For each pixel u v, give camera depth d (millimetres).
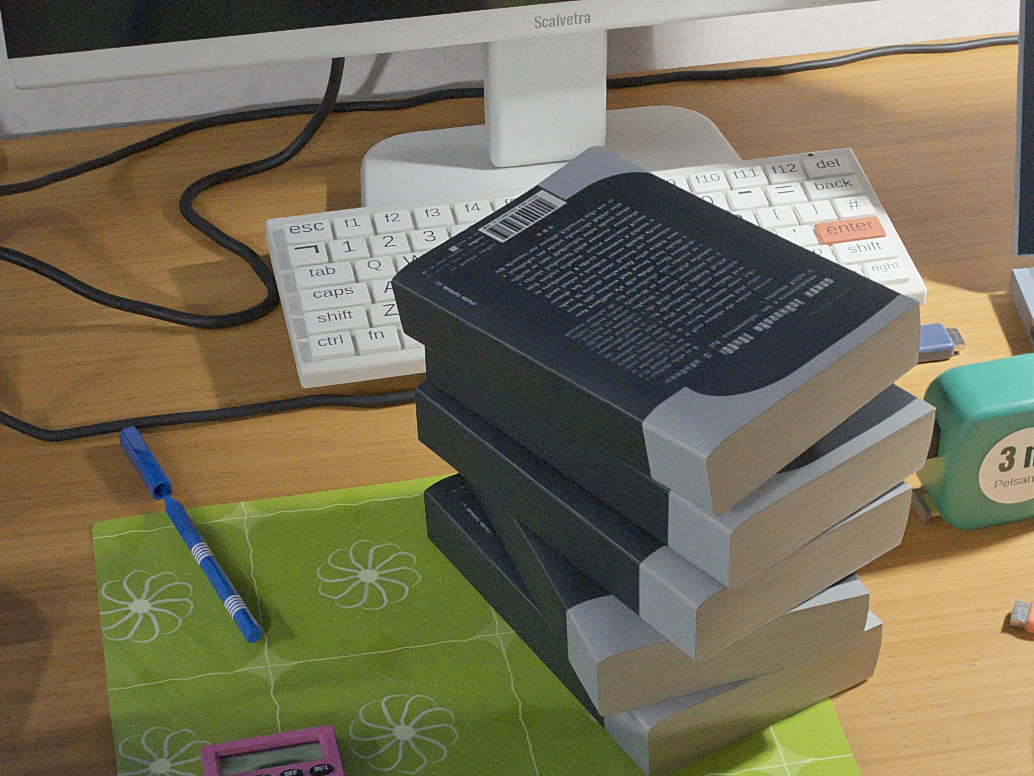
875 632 990
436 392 1000
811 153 1260
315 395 1148
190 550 1061
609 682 934
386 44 1186
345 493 1099
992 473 1056
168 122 1346
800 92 1365
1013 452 1052
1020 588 1048
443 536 1053
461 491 1049
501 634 1026
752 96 1362
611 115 1321
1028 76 1172
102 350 1185
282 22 1168
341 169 1307
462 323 934
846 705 995
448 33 1189
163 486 1101
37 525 1085
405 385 1161
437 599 1044
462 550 1039
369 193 1264
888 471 947
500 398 964
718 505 873
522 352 914
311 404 1146
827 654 969
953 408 1045
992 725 986
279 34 1172
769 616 939
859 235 1204
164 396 1156
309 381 1135
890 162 1309
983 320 1198
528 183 1270
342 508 1091
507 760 971
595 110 1267
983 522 1073
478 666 1012
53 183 1299
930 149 1318
